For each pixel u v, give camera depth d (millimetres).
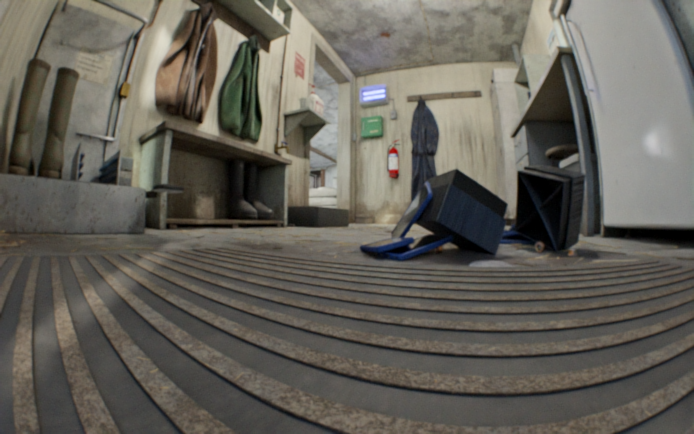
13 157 272
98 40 715
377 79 3898
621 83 376
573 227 405
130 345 81
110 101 873
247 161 1747
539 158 1436
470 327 127
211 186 1608
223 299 172
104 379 54
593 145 1190
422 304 175
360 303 185
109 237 515
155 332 104
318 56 3130
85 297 113
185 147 1297
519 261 354
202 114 1410
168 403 56
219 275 252
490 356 94
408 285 232
